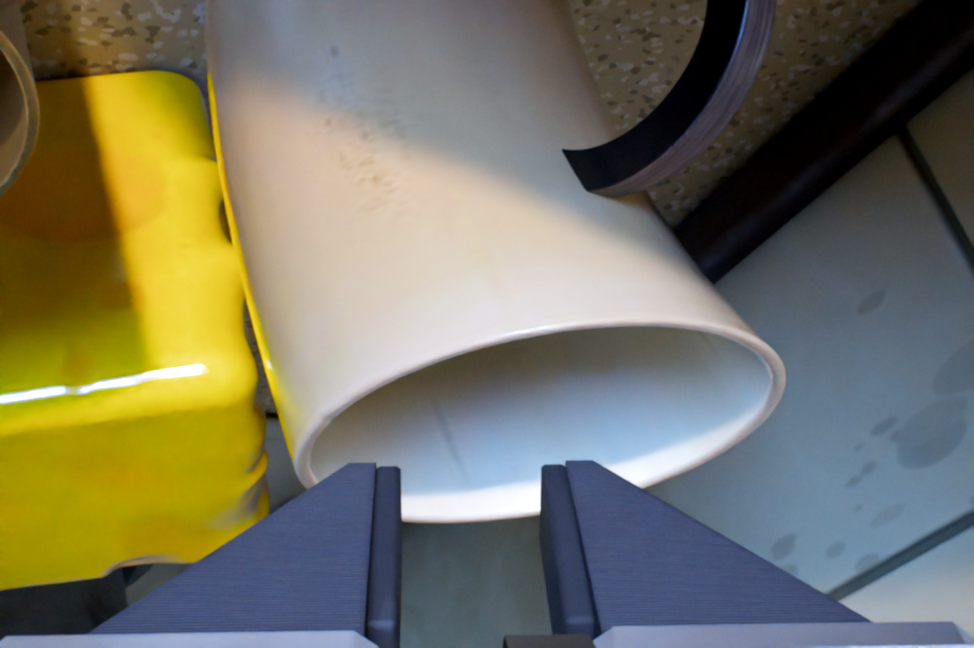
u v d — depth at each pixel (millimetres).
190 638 101
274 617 106
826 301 415
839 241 414
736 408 263
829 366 410
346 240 242
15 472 318
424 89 258
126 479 331
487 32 270
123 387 303
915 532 378
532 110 259
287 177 258
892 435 389
